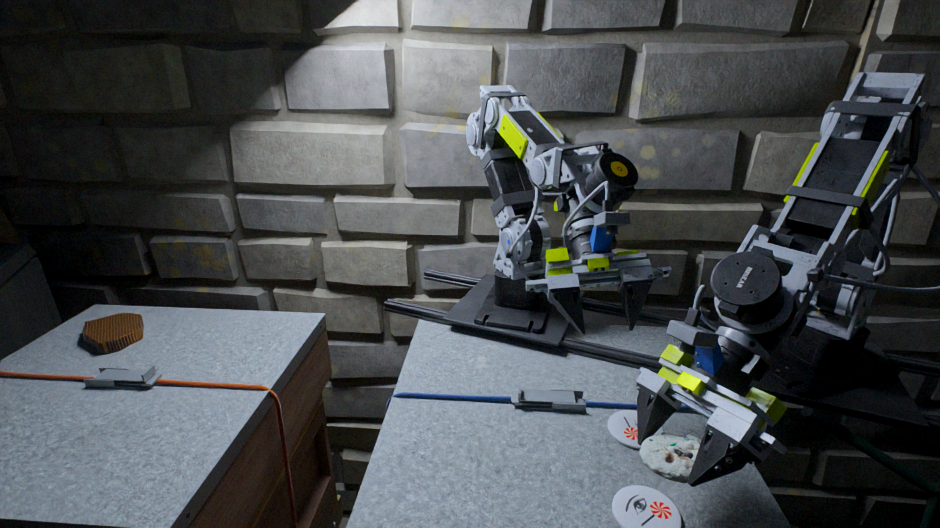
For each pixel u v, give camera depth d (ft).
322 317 3.246
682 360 1.891
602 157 2.190
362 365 4.351
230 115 3.616
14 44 3.527
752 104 3.297
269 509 2.724
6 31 3.441
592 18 3.145
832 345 2.403
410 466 2.063
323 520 3.582
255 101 3.519
